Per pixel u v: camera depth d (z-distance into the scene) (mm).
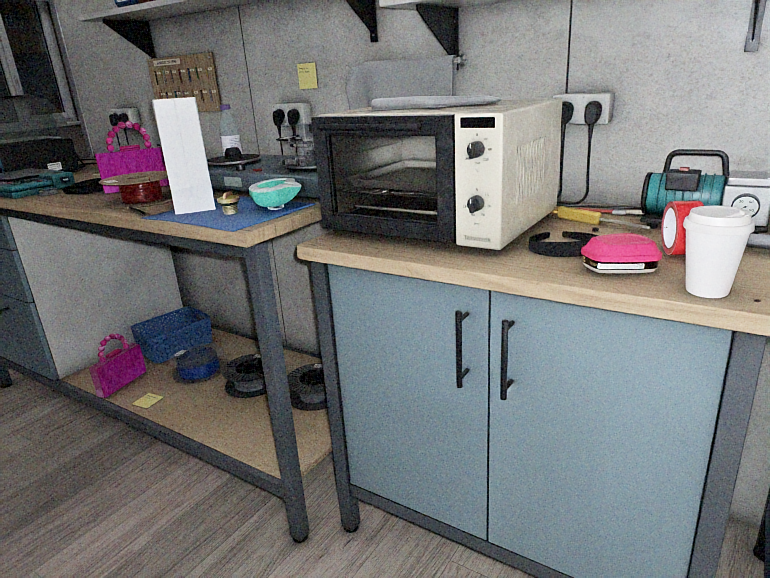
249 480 1573
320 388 1821
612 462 1027
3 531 1637
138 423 1840
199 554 1511
